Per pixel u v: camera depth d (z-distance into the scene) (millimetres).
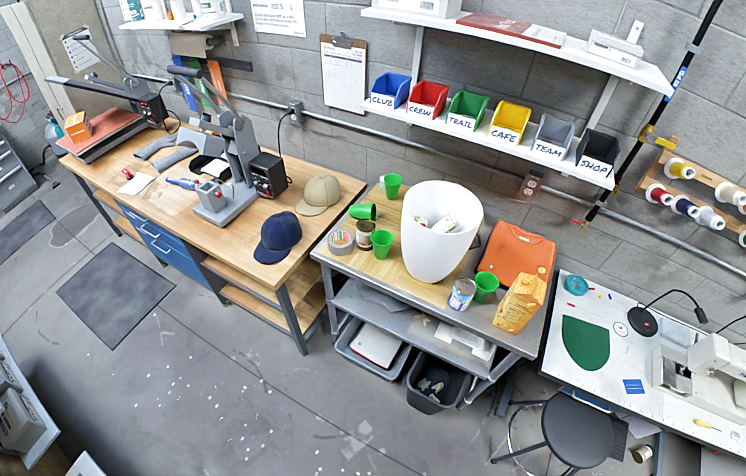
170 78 1752
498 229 1273
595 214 1101
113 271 2180
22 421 956
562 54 674
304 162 1743
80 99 1860
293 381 1760
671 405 988
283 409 1657
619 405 1006
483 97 979
